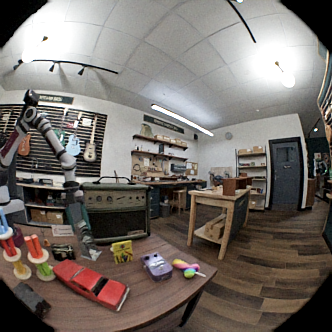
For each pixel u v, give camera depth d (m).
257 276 0.507
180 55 1.230
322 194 1.264
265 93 1.569
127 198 0.496
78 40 0.627
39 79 0.920
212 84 1.822
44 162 1.490
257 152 2.578
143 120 3.083
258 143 2.802
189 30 0.751
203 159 4.492
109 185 0.470
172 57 1.286
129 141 2.823
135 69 1.537
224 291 0.489
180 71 1.596
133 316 0.088
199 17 0.512
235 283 0.545
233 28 0.528
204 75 1.613
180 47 1.073
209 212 2.979
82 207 0.322
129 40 0.912
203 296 0.493
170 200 3.372
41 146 1.437
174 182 2.860
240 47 0.802
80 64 1.102
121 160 2.671
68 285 0.105
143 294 0.173
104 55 1.097
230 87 1.783
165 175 3.493
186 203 3.183
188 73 1.627
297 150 1.765
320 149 1.860
